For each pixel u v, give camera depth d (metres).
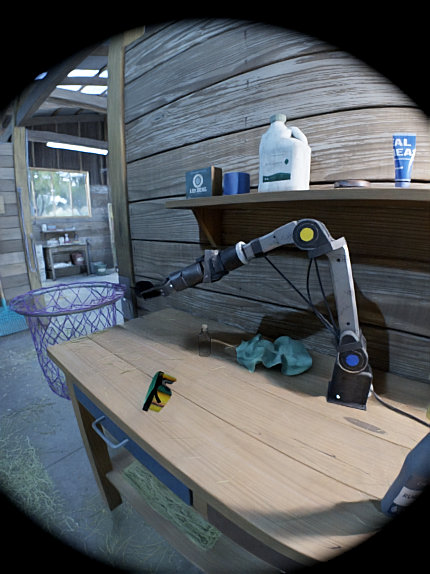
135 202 1.234
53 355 0.769
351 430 0.475
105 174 6.854
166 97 0.948
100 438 0.928
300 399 0.576
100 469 0.949
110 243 7.322
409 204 0.493
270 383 0.639
